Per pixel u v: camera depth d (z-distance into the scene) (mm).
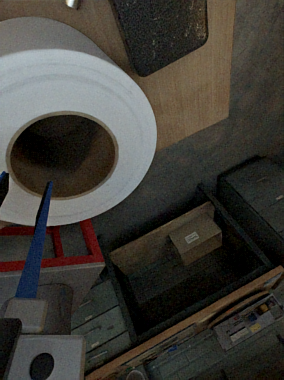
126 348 1326
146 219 1954
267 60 1335
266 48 1276
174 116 321
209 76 299
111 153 197
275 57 1343
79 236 1742
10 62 119
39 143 244
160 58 237
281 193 1645
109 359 1313
